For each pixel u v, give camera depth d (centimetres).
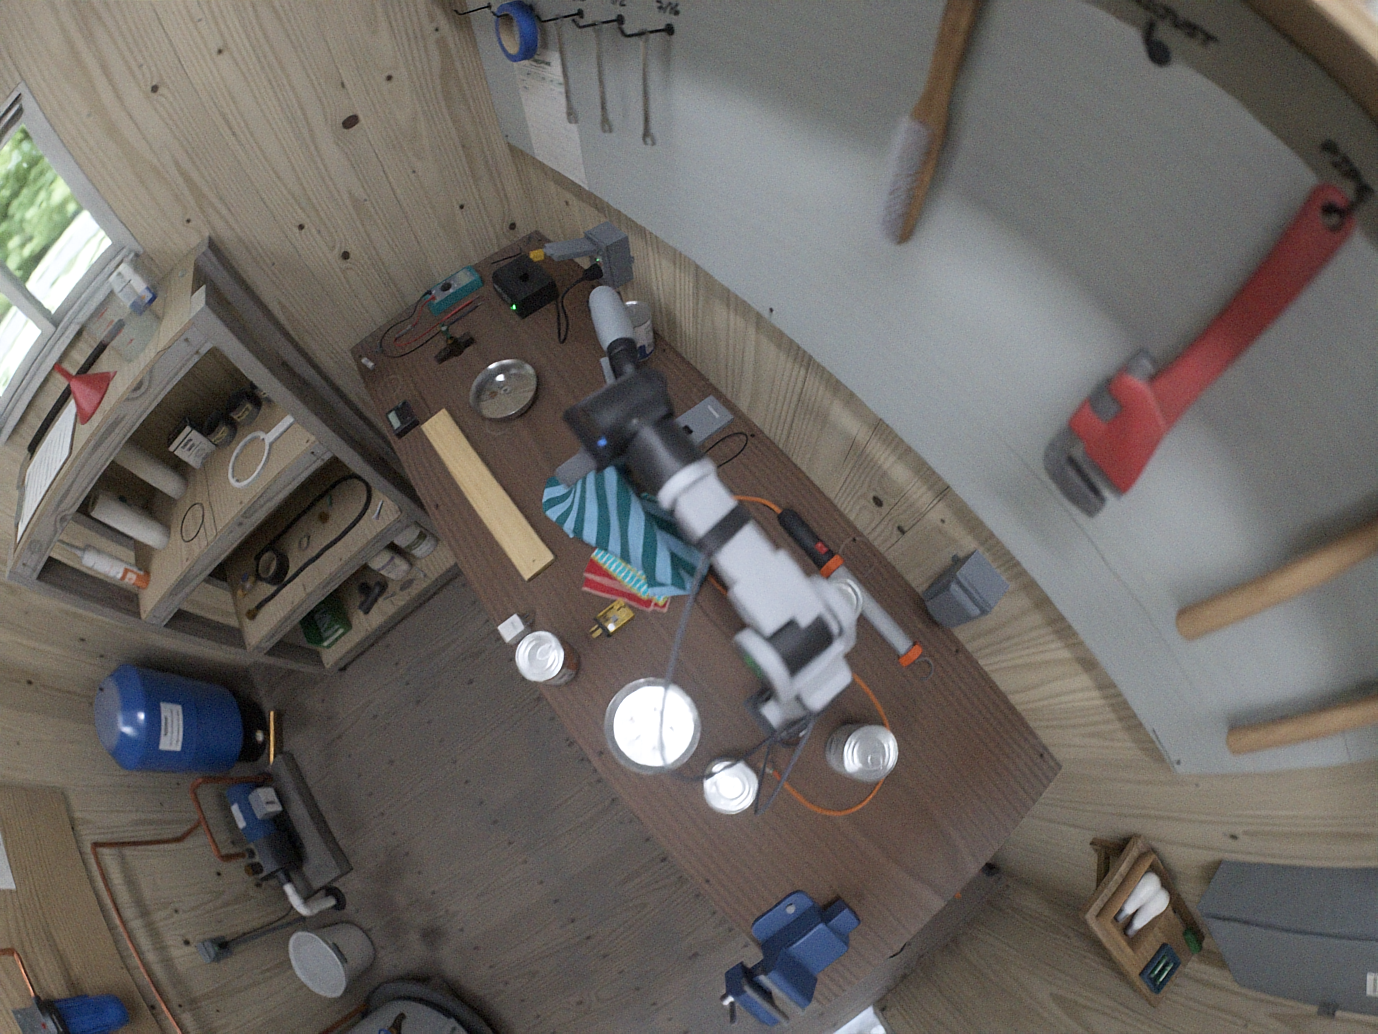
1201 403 23.6
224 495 86.4
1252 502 22.4
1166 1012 36.8
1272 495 20.3
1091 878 79.0
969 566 62.4
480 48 67.8
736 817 71.7
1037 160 24.0
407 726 159.6
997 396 42.3
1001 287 34.4
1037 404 38.6
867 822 70.4
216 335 57.5
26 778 43.2
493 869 141.2
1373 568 12.1
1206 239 16.8
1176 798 45.0
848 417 71.2
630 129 58.2
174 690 110.3
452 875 139.6
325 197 78.7
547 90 64.5
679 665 81.1
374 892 134.4
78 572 57.7
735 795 63.8
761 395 88.5
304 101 57.7
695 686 79.8
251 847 110.9
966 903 130.8
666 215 67.7
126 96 26.1
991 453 47.5
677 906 137.2
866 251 44.3
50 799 48.9
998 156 26.3
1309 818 20.5
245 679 163.5
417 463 96.2
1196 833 42.0
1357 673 14.1
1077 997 62.5
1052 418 37.9
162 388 54.1
